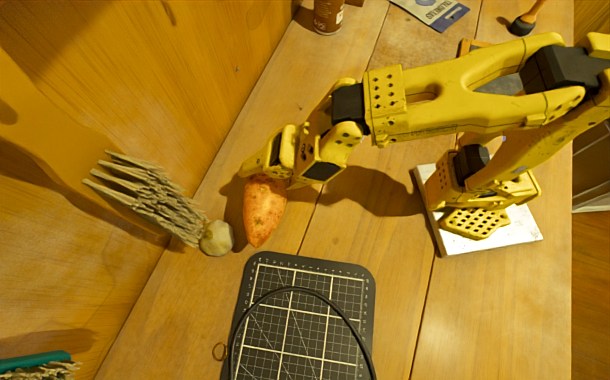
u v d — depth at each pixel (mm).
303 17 582
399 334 354
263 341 351
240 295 372
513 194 330
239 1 383
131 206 185
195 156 404
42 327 253
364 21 574
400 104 195
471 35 554
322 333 353
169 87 310
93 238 276
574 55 177
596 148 1130
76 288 275
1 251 202
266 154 297
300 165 257
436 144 459
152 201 205
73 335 291
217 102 414
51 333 265
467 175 285
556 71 172
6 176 190
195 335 358
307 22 576
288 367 339
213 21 345
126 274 340
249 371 338
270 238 405
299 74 522
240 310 365
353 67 526
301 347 347
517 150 225
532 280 375
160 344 354
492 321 357
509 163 233
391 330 356
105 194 189
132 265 346
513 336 350
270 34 509
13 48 173
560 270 380
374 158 451
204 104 384
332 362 340
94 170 188
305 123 256
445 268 384
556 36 183
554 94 169
